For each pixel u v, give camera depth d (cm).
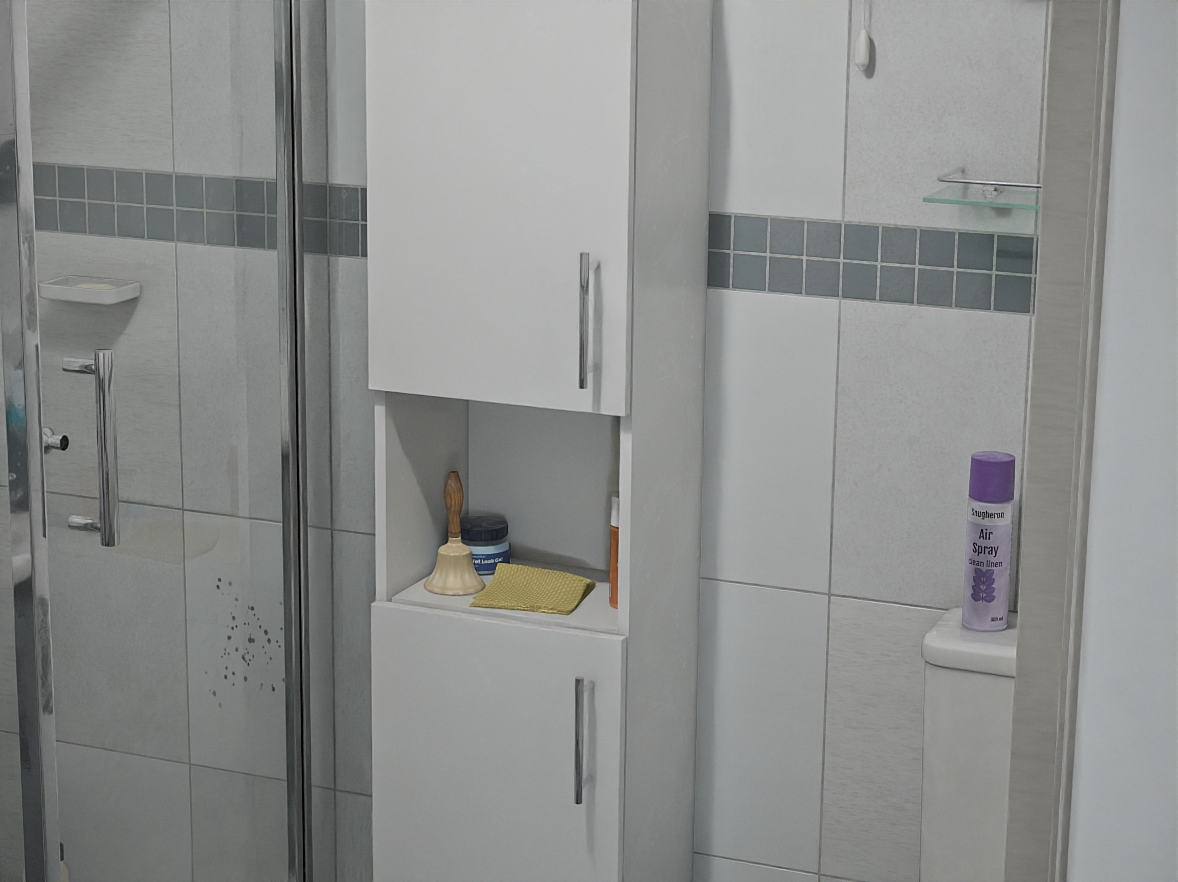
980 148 314.6
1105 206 78.2
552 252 309.8
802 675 339.7
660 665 331.4
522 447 347.7
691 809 349.0
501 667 325.3
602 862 325.6
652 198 311.2
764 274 329.4
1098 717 80.4
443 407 342.2
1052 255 91.8
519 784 328.0
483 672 326.5
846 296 325.7
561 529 348.1
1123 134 76.1
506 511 350.8
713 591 342.1
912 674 333.3
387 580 331.9
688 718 343.9
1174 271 76.4
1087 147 90.4
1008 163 313.6
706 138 326.8
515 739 326.8
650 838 334.7
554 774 325.6
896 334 324.1
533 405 315.3
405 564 336.4
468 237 313.9
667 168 314.9
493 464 350.1
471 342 316.9
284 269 320.5
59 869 284.9
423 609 328.8
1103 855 81.3
